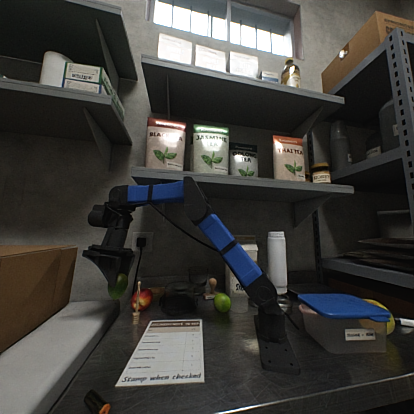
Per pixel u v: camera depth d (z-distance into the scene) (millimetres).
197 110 828
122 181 786
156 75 646
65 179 739
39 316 446
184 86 693
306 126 877
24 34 657
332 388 283
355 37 821
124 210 533
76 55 733
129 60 750
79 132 700
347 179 931
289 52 1232
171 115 863
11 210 684
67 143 760
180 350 365
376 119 1059
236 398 263
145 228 779
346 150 900
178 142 652
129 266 518
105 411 233
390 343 404
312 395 271
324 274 939
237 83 675
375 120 1069
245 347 381
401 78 595
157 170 556
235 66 757
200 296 679
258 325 415
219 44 1001
